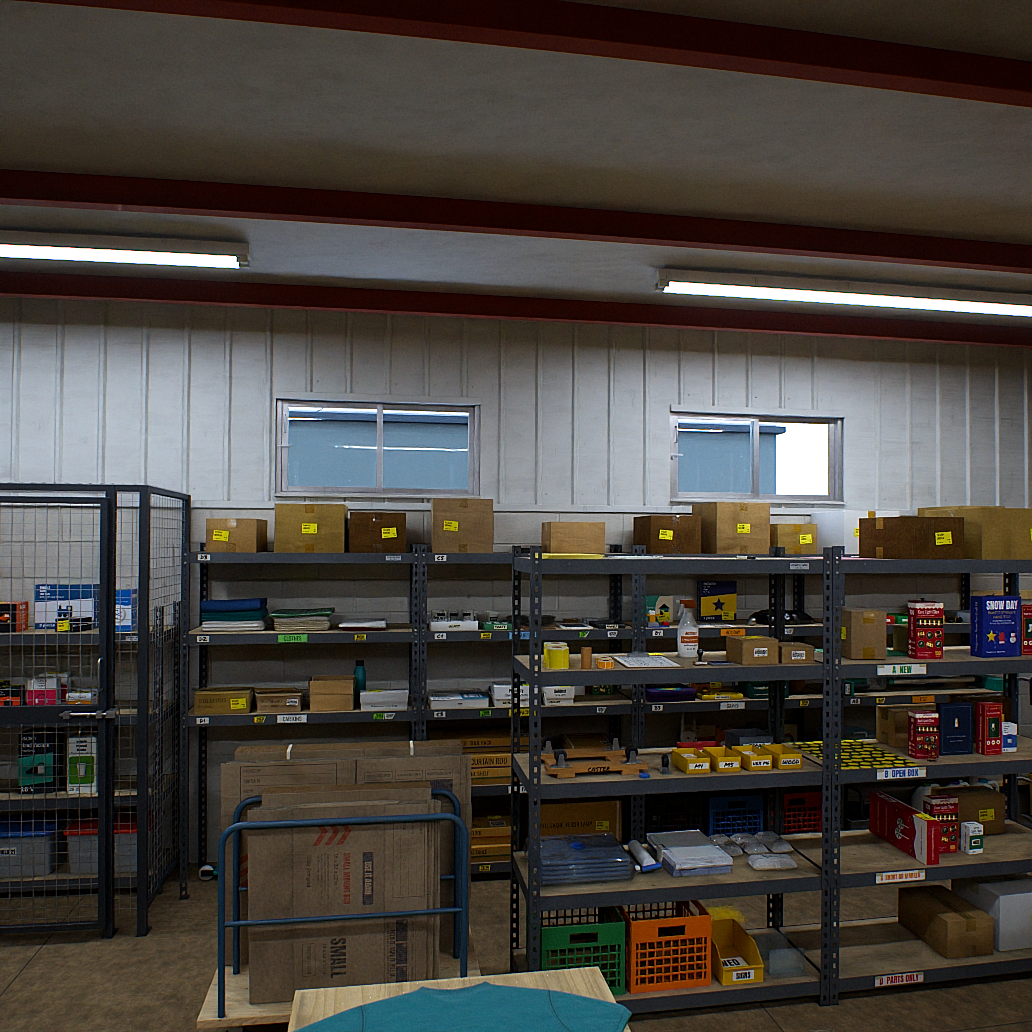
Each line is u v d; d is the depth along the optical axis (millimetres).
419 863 2867
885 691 4864
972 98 2158
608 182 2996
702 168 2875
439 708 4323
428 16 1922
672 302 4503
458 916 3136
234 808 3029
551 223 3209
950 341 4795
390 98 2427
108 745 3663
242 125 2585
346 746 3283
